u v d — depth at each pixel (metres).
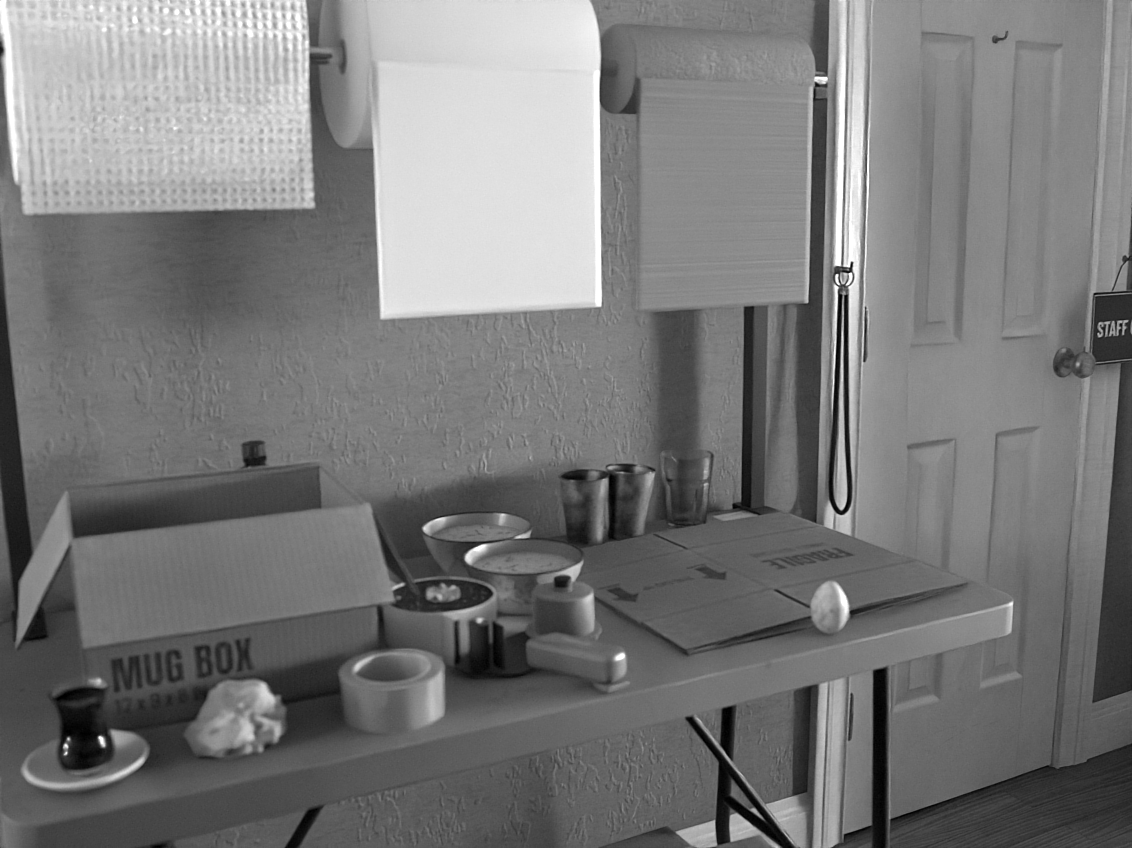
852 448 2.100
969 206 2.149
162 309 1.523
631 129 1.797
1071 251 2.296
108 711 1.125
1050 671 2.484
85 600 1.053
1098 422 2.397
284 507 1.407
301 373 1.623
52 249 1.448
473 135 1.364
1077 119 2.244
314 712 1.182
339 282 1.626
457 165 1.361
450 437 1.744
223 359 1.570
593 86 1.424
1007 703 2.436
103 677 1.118
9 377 1.387
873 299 2.078
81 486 1.302
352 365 1.655
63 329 1.470
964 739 2.392
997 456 2.306
